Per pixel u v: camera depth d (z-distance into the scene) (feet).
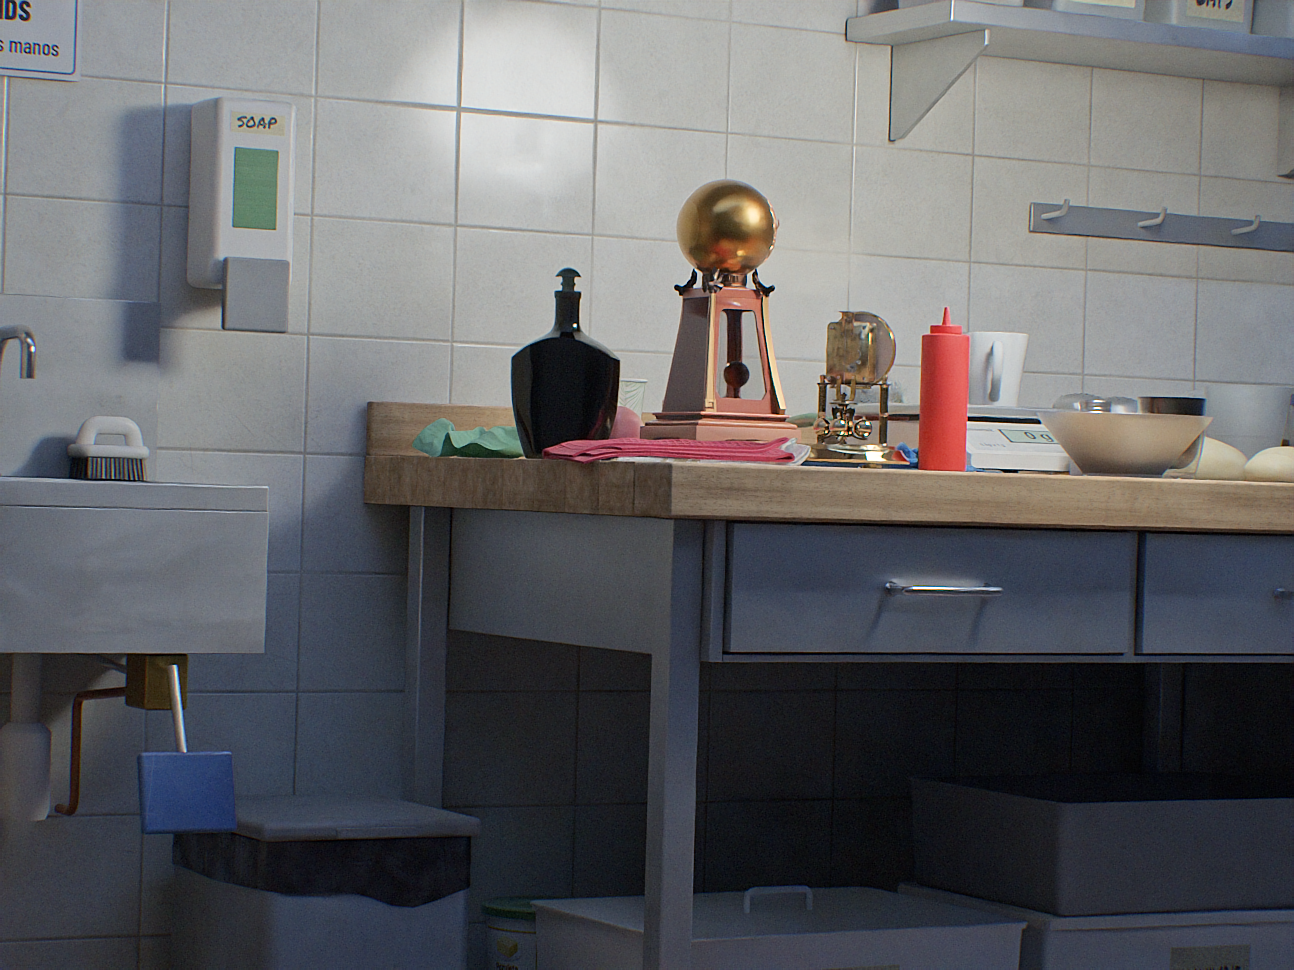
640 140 14.613
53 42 13.298
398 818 12.827
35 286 13.306
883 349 12.702
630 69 14.584
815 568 12.101
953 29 14.607
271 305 13.397
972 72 15.446
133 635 12.228
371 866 12.744
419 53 14.097
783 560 12.036
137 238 13.508
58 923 13.389
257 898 12.588
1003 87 15.531
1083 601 12.676
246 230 13.401
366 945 12.747
